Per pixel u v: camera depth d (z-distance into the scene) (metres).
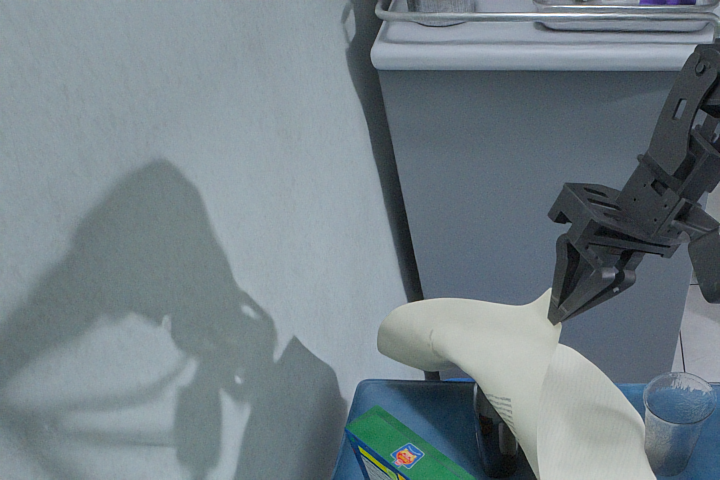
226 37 0.544
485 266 1.084
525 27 0.849
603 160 0.938
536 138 0.917
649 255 1.057
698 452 0.717
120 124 0.419
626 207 0.510
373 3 0.939
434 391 0.776
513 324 0.604
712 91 0.448
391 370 1.053
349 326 0.852
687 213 0.495
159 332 0.460
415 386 0.782
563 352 0.684
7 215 0.338
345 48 0.826
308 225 0.717
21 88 0.350
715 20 0.785
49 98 0.366
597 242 0.492
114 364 0.415
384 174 1.006
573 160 0.939
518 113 0.891
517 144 0.924
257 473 0.607
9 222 0.339
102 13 0.408
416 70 0.854
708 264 0.471
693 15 0.782
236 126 0.561
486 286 1.115
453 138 0.921
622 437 0.668
